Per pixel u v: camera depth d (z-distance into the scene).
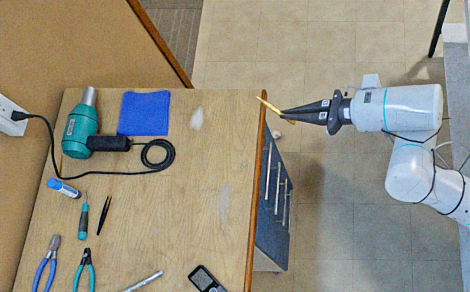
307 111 0.924
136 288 0.968
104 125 1.114
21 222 1.019
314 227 1.954
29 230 1.025
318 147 2.083
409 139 0.824
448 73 1.941
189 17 2.343
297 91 2.185
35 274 0.980
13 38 0.989
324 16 2.335
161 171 1.070
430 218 1.962
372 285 1.867
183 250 1.005
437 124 0.803
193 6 2.367
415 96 0.789
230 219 1.028
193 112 1.123
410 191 0.819
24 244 1.014
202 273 0.974
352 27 2.309
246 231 1.018
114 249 1.007
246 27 2.317
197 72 2.229
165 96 1.124
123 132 1.085
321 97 2.172
